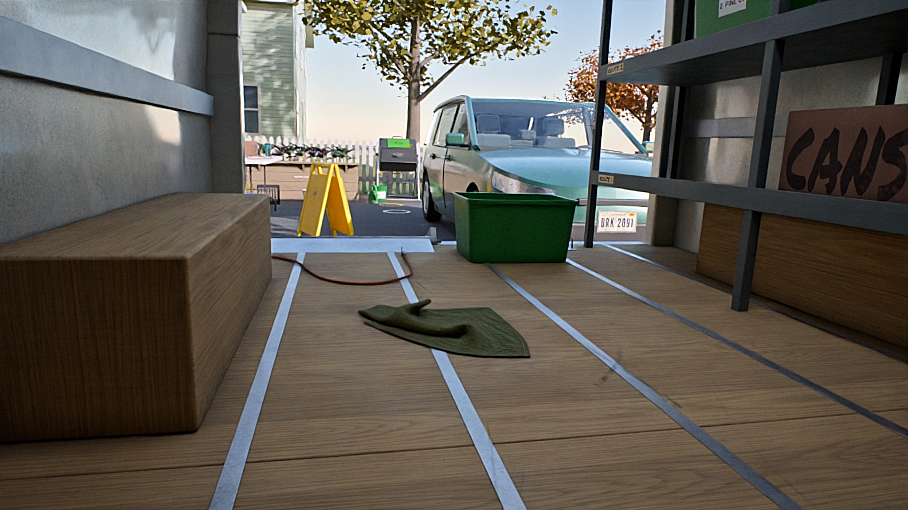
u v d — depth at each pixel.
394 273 1.687
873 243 1.230
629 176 1.919
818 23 1.154
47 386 0.678
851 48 1.334
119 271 0.670
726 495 0.635
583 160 4.298
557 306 1.393
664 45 2.273
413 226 6.627
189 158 1.661
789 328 1.279
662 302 1.467
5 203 0.733
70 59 0.872
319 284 1.523
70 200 0.915
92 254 0.670
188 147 1.650
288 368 0.950
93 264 0.662
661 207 2.361
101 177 1.037
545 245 1.906
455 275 1.691
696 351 1.106
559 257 1.930
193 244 0.758
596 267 1.886
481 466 0.678
